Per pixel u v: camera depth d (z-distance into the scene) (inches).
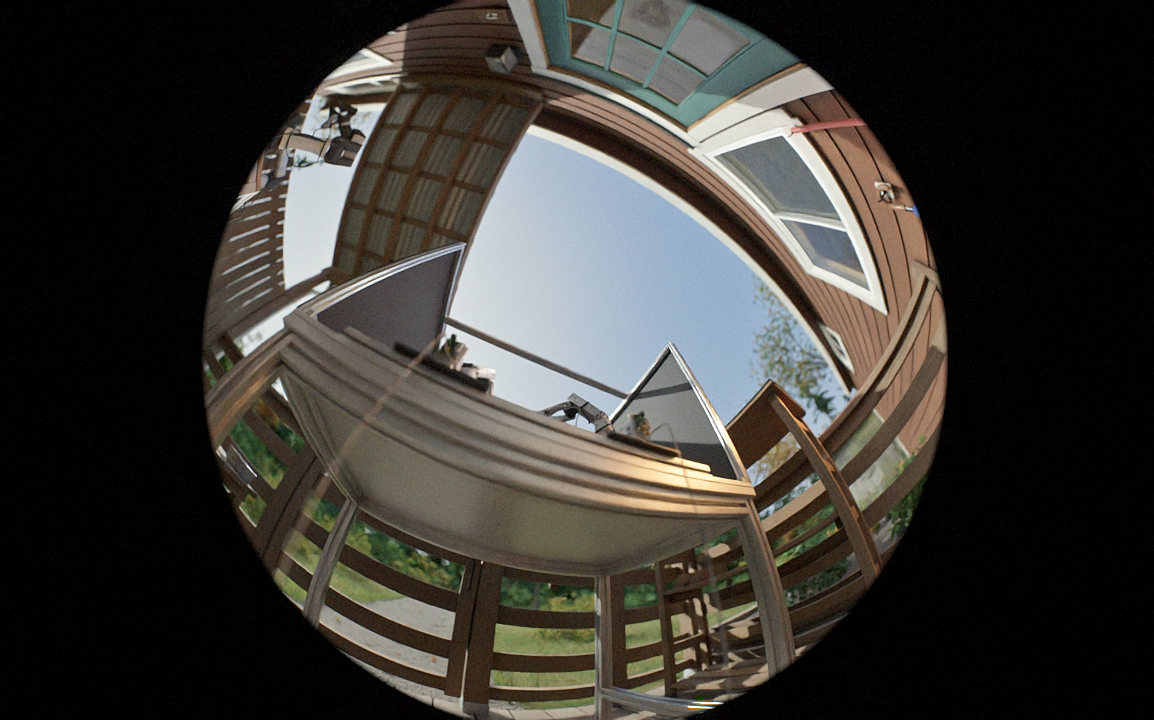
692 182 65.69
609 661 14.01
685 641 19.98
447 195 59.62
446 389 11.51
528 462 10.55
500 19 11.04
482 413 10.97
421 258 21.24
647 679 14.94
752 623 16.78
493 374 22.77
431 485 14.06
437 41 15.15
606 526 16.54
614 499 10.88
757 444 34.90
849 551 10.53
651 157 63.47
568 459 11.30
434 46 17.02
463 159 54.63
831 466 20.21
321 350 8.08
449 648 13.44
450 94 42.12
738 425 33.67
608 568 25.41
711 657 15.93
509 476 9.50
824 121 8.77
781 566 20.57
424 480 13.75
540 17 11.38
